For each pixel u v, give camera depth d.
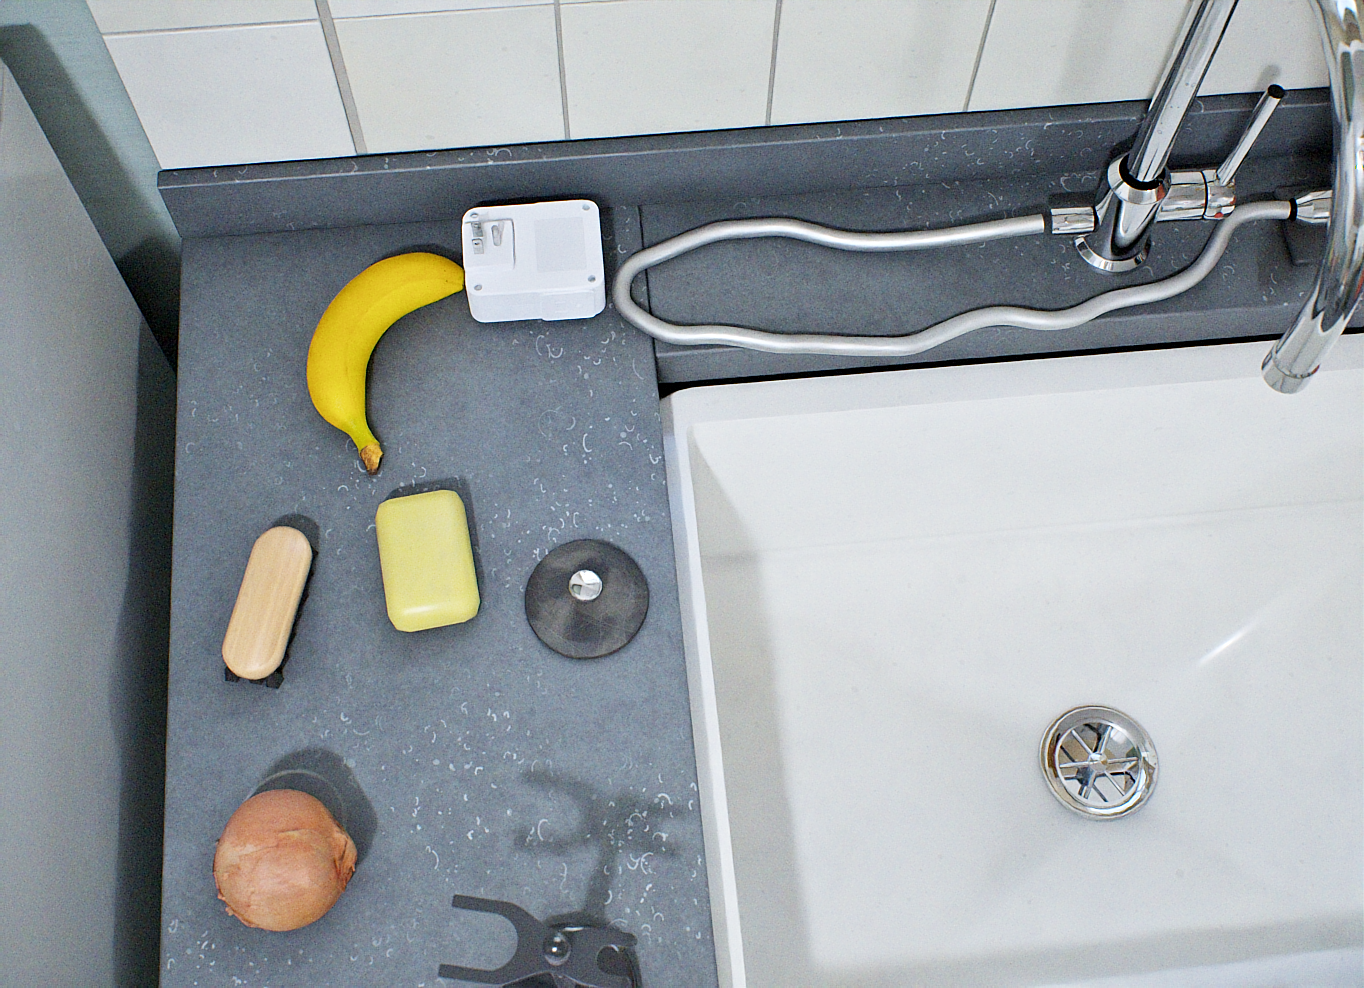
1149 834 1.259
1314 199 1.125
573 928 0.938
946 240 1.124
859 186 1.160
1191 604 1.336
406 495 1.062
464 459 1.073
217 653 1.016
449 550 1.017
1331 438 1.259
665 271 1.133
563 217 1.100
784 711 1.293
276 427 1.080
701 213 1.153
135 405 1.113
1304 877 1.248
